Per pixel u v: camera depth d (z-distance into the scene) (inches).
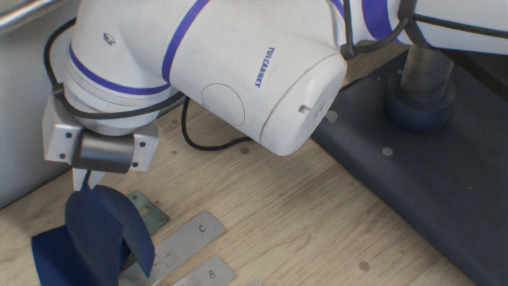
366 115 49.72
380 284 44.81
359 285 44.70
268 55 29.15
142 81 31.96
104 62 31.46
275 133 29.42
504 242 45.16
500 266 44.28
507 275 43.99
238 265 44.95
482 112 50.42
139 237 41.62
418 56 46.07
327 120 49.17
